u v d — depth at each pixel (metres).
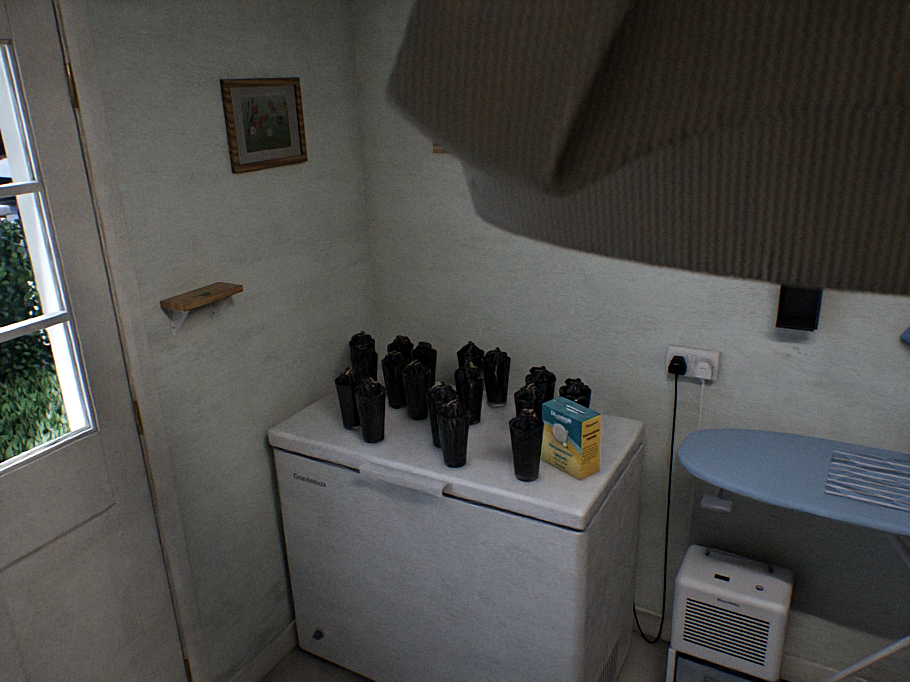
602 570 1.927
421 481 1.896
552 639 1.880
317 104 2.238
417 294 2.537
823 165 0.253
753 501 2.169
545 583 1.834
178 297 1.849
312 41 2.180
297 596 2.359
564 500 1.759
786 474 1.781
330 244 2.386
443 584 2.013
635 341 2.194
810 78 0.223
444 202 2.369
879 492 1.684
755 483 1.748
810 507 1.651
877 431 1.937
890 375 1.880
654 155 0.285
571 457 1.846
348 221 2.453
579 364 2.311
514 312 2.369
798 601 2.197
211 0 1.838
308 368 2.374
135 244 1.742
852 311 1.877
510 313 2.377
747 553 2.230
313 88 2.212
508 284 2.347
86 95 1.567
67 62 1.537
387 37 2.285
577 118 0.255
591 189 0.312
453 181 2.329
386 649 2.222
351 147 2.412
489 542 1.883
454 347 2.530
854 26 0.217
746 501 2.180
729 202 0.278
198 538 2.051
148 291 1.792
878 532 2.018
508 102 0.246
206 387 2.000
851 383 1.932
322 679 2.354
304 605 2.356
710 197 0.281
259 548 2.284
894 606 2.060
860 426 1.954
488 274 2.372
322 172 2.302
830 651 2.197
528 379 2.090
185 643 2.053
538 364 2.385
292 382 2.314
